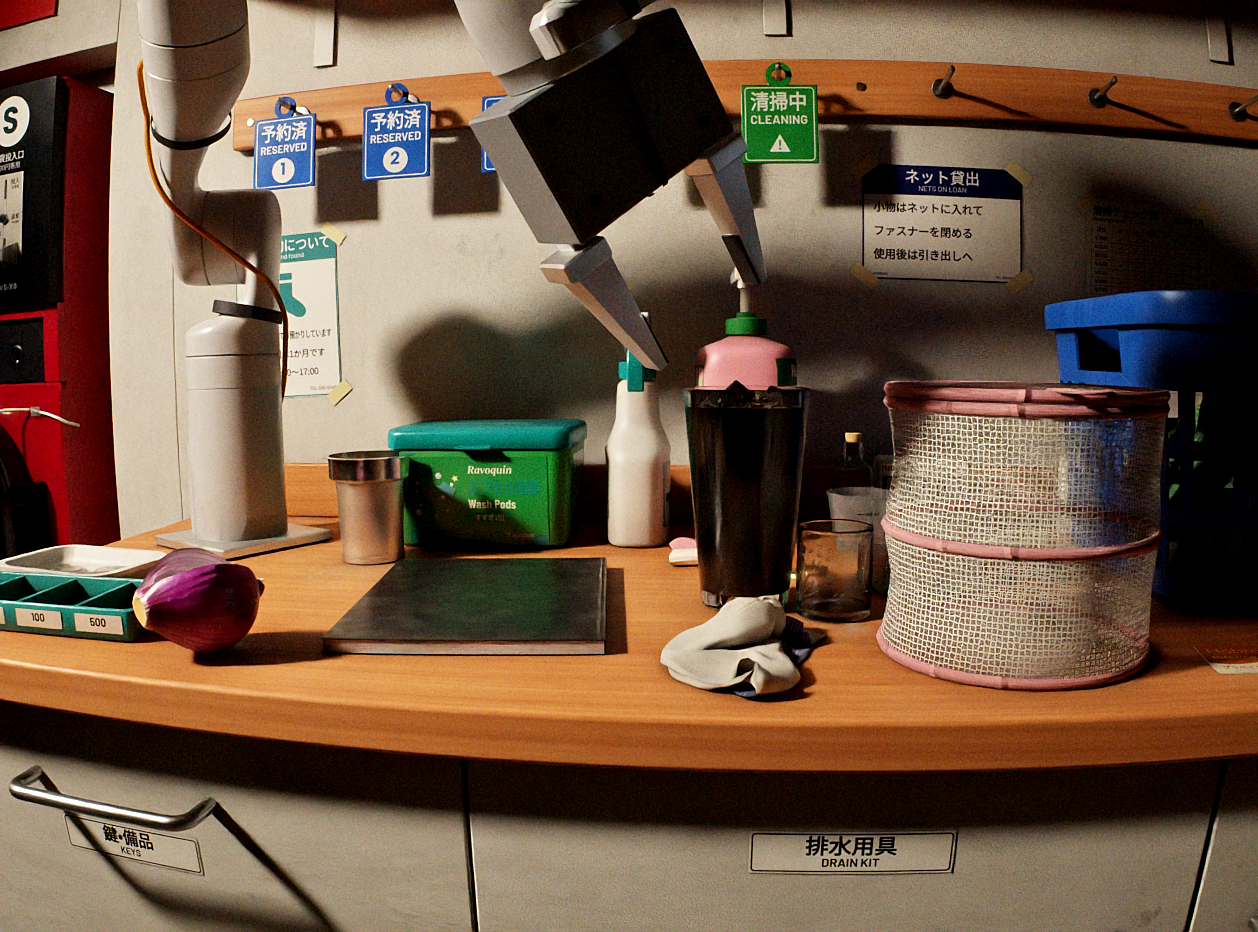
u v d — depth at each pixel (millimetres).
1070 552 458
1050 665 510
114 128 1036
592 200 444
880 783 470
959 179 931
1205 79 880
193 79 675
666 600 680
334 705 478
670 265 980
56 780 537
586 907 499
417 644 552
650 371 875
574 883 498
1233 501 566
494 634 562
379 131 941
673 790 483
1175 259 911
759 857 482
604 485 993
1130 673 477
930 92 910
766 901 486
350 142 1003
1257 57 867
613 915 498
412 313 1019
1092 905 464
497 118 423
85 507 1111
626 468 853
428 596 652
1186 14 872
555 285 997
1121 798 455
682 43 454
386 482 791
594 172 444
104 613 554
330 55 988
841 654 548
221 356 822
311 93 986
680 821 485
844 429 979
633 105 438
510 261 999
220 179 1027
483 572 726
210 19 645
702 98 468
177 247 800
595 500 996
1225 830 450
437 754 475
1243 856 450
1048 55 901
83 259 1087
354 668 527
